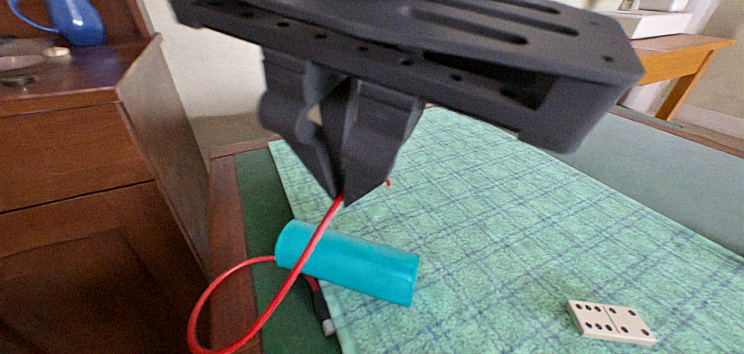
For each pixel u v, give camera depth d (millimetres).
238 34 98
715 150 429
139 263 507
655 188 348
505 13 77
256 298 223
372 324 204
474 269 243
